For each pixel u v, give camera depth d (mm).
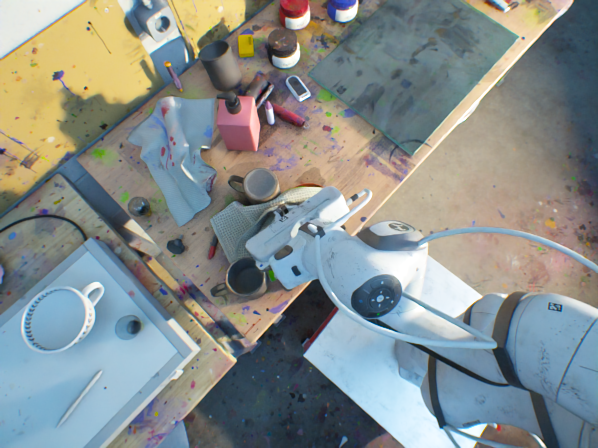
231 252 842
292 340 1608
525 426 542
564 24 2152
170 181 915
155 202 904
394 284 485
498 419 574
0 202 866
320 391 1547
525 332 395
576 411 366
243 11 1045
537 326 388
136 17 804
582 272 1708
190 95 998
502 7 1087
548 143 1912
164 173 922
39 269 852
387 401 945
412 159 945
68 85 795
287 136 962
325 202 681
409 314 572
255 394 1542
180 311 826
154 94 1011
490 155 1889
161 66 962
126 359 737
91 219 890
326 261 524
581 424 474
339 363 972
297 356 1588
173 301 832
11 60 676
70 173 976
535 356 383
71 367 732
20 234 877
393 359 976
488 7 1099
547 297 412
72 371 730
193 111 981
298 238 588
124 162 936
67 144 898
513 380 414
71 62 765
